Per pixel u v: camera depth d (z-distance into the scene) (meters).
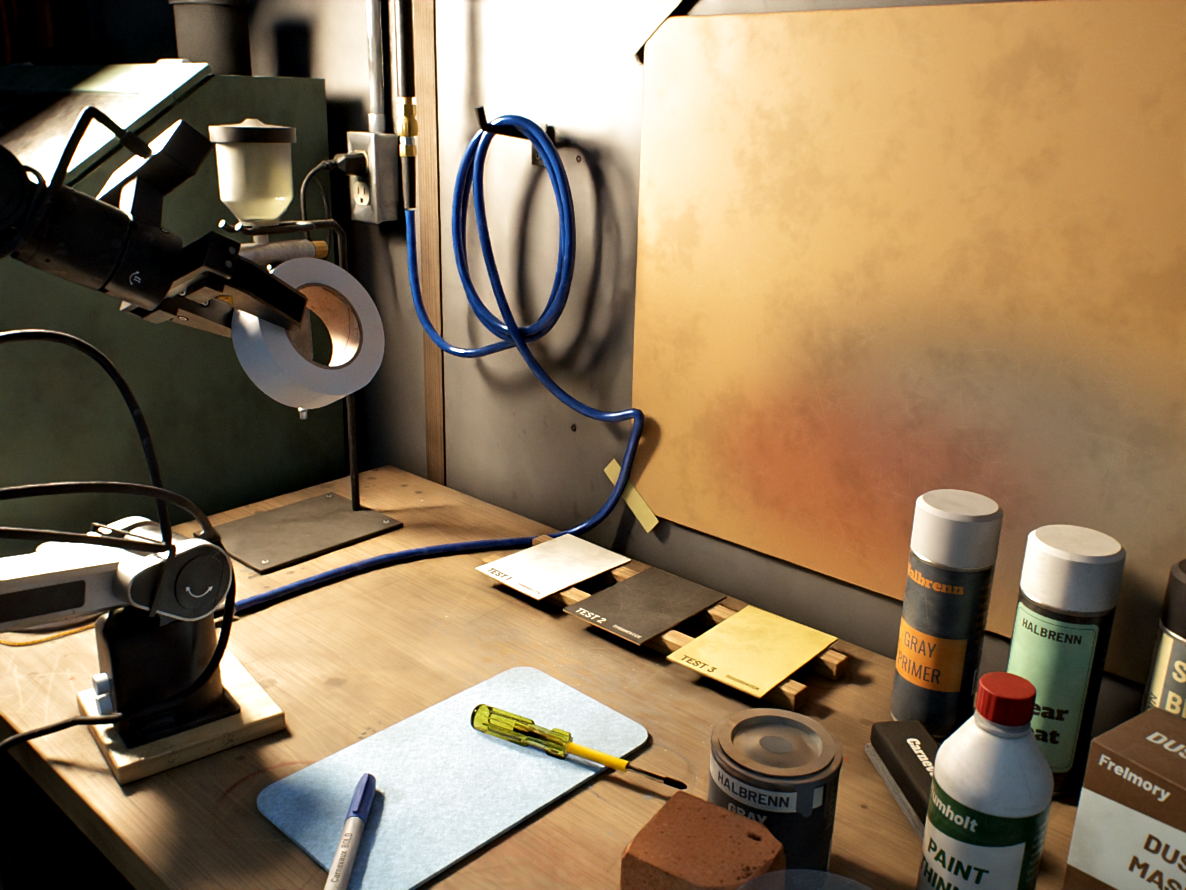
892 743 0.816
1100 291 0.806
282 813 0.760
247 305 0.743
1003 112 0.826
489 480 1.372
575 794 0.795
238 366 1.337
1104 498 0.838
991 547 0.823
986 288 0.865
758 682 0.916
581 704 0.905
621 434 1.194
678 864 0.580
